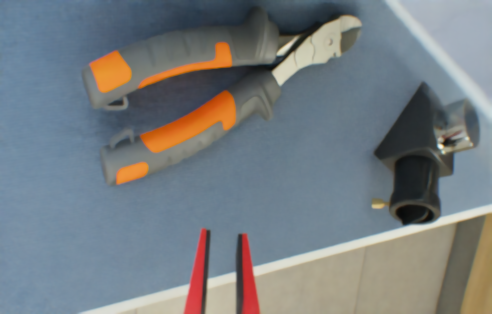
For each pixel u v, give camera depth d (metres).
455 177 0.505
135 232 0.391
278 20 0.368
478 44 0.053
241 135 0.394
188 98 0.365
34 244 0.364
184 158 0.383
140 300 0.423
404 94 0.439
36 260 0.369
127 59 0.312
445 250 1.571
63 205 0.361
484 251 1.425
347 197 0.461
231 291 1.306
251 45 0.343
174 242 0.409
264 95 0.360
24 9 0.304
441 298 1.640
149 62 0.316
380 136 0.447
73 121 0.341
